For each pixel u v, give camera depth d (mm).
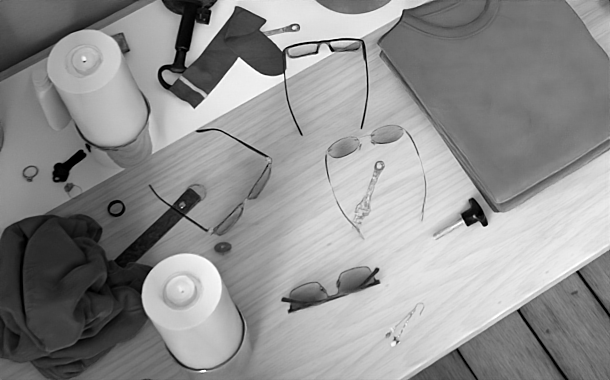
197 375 1875
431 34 2138
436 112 2063
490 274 2008
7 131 2107
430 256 2020
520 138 2050
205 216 2045
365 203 2057
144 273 1984
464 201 2063
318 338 1958
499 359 2739
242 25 2185
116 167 2073
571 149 2037
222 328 1789
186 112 2127
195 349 1792
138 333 1958
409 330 1966
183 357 1829
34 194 2058
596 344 2757
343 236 2033
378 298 1988
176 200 2051
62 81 1884
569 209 2059
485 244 2030
